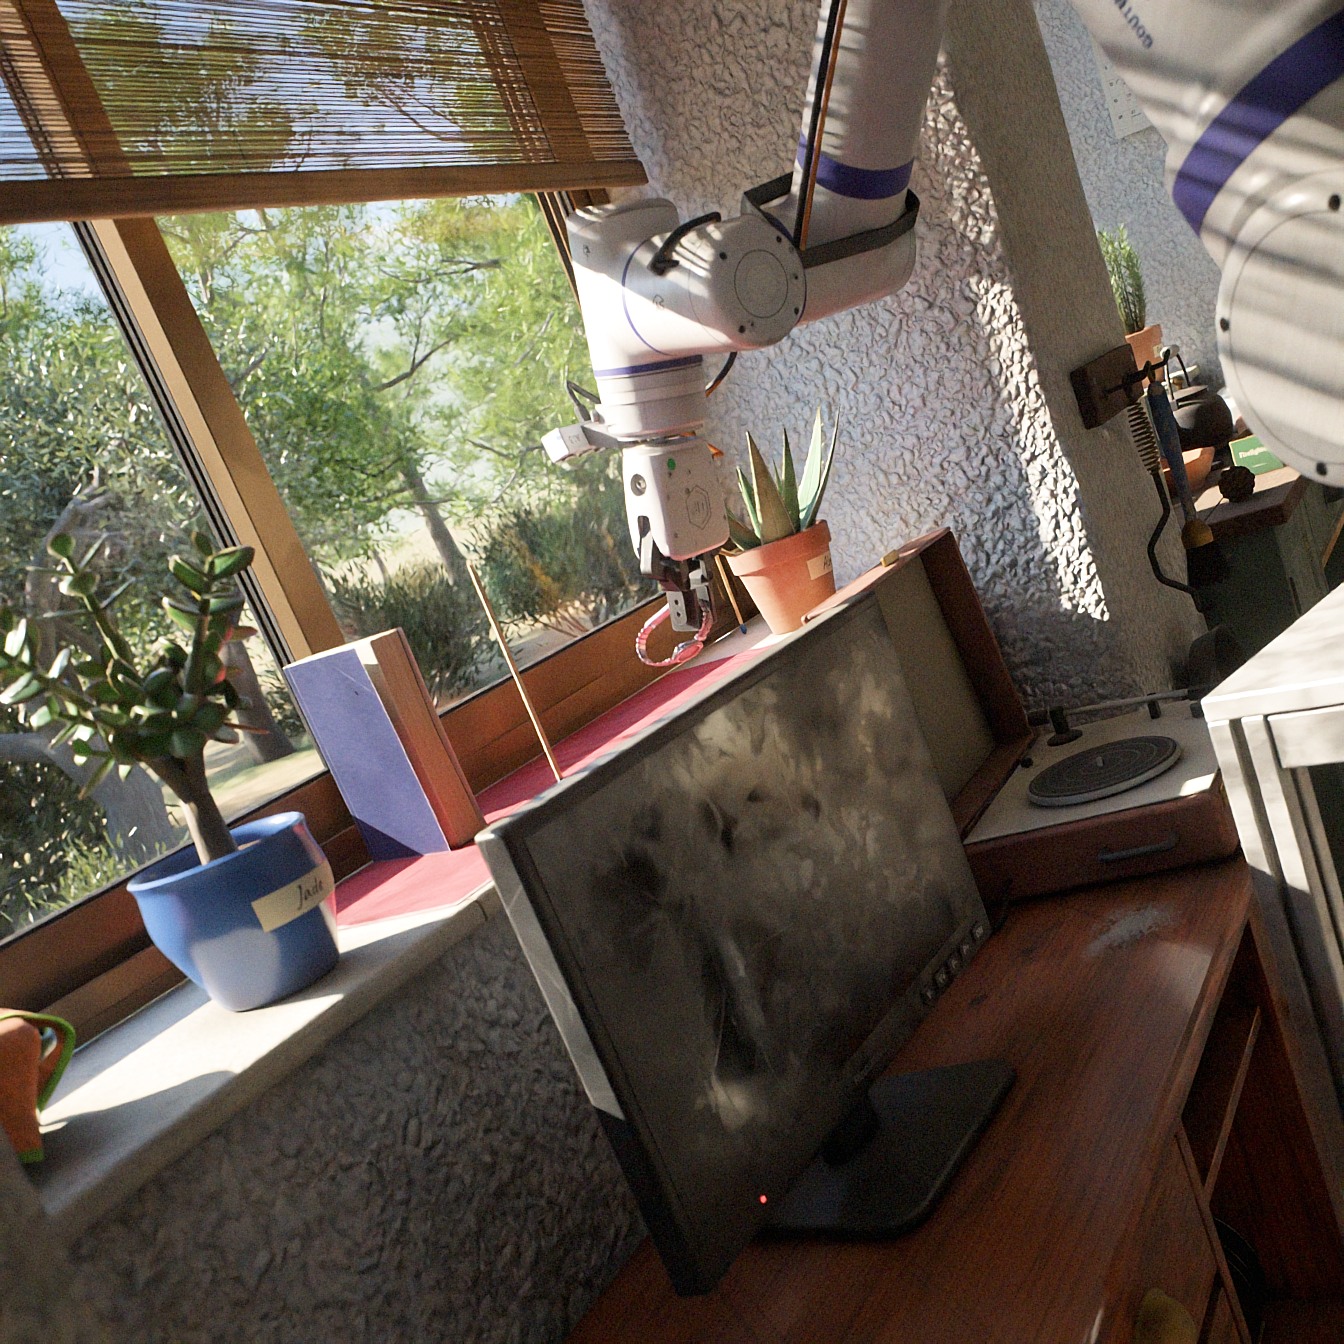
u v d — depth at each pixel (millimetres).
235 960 1011
